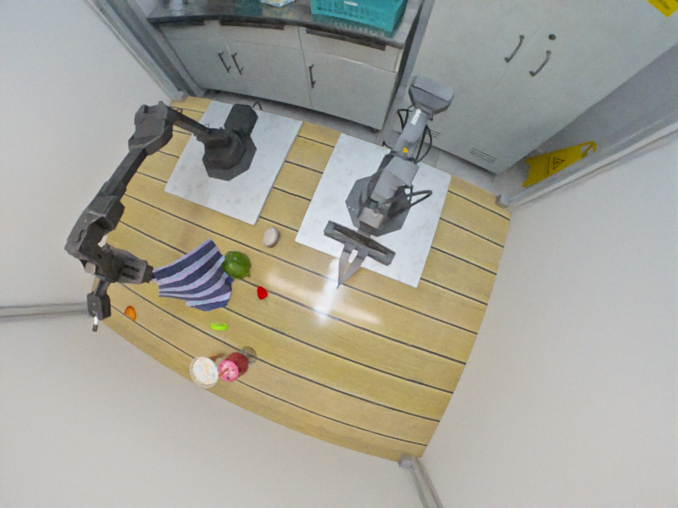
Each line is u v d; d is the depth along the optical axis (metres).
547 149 1.630
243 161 0.862
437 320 0.825
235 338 0.830
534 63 0.701
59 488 0.214
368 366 0.815
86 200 0.716
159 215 0.877
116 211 0.356
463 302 0.829
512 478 0.381
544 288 0.565
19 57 0.290
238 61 1.247
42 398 0.349
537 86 0.793
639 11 0.300
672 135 0.229
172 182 0.871
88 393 0.470
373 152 0.866
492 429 0.531
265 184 0.861
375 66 1.037
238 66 1.250
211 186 0.865
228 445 0.589
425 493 0.578
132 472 0.346
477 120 1.184
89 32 0.430
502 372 0.605
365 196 0.767
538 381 0.463
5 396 0.275
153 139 0.431
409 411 0.796
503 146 1.274
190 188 0.867
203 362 0.704
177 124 0.556
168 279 0.566
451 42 0.805
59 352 0.523
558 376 0.412
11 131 0.356
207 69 1.375
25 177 0.448
